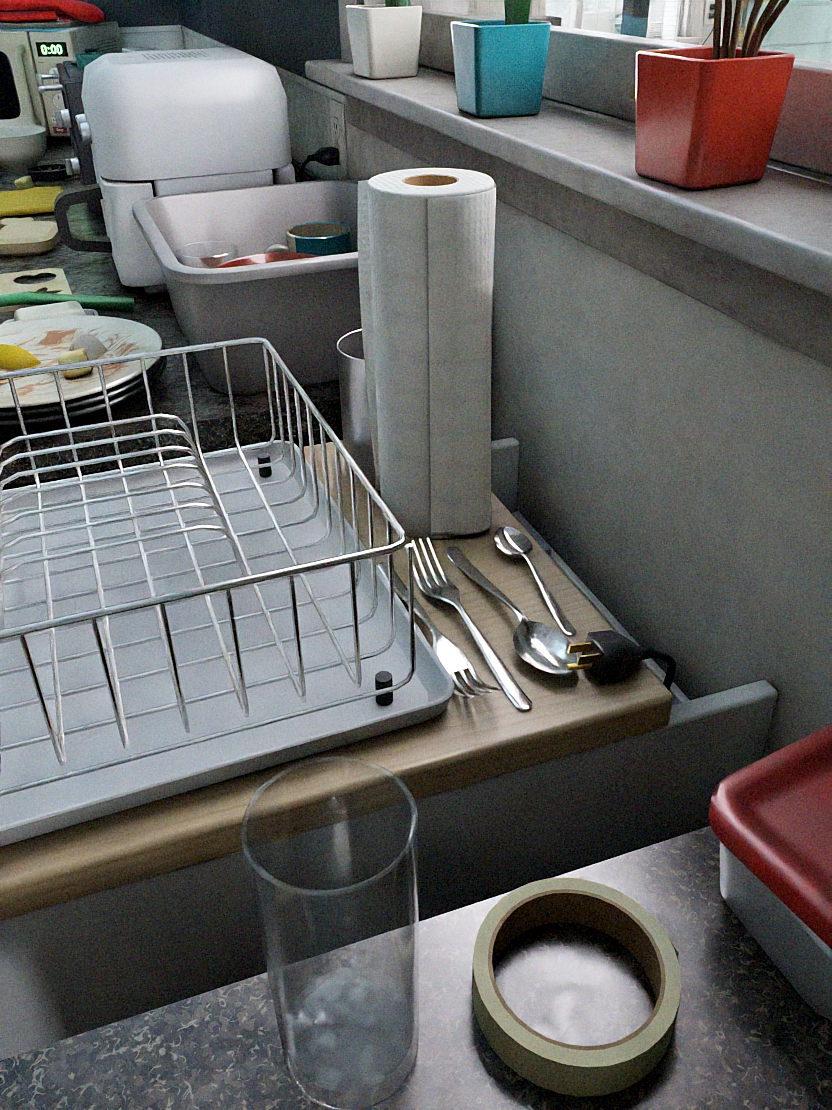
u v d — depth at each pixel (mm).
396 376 722
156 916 565
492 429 1128
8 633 476
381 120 1247
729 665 755
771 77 579
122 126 1221
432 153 1101
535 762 609
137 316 1292
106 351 1100
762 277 610
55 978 562
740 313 638
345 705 615
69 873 518
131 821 541
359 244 767
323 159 1479
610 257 802
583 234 813
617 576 904
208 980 612
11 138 2088
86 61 1764
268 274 961
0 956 537
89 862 520
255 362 1033
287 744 564
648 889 498
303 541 786
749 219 541
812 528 631
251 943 608
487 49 830
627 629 907
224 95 1242
